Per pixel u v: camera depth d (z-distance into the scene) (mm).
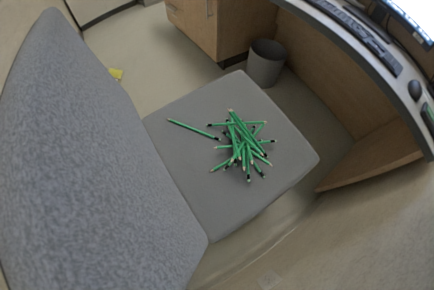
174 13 1178
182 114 540
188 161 482
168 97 1139
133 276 69
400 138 417
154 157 283
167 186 250
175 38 1410
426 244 111
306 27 837
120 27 1575
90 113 135
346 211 501
